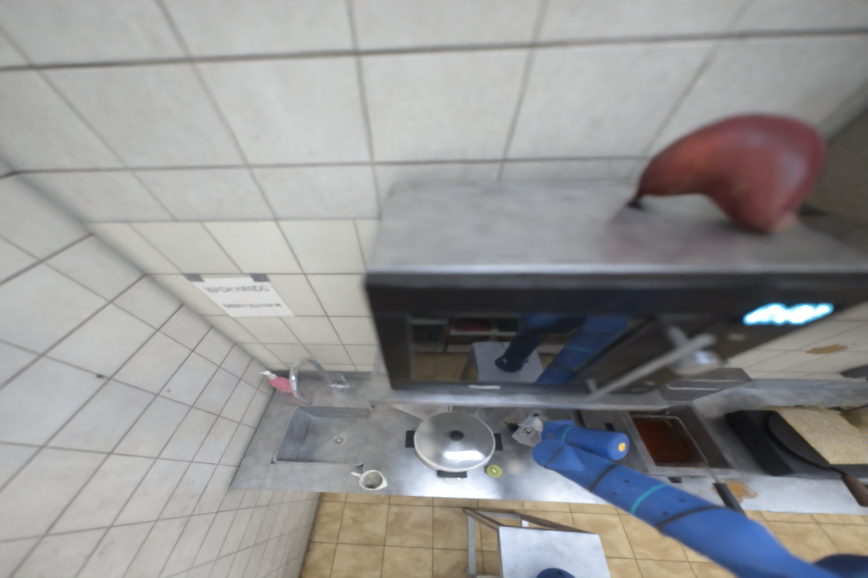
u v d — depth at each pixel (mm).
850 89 272
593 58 259
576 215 278
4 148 351
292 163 355
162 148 344
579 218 274
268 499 1049
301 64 270
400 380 409
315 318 686
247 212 423
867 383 923
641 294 212
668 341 276
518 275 213
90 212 433
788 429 805
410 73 273
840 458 743
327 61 267
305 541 1418
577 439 641
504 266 220
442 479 825
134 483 552
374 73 274
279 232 451
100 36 258
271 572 1095
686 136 229
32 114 316
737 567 304
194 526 706
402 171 359
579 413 957
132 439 545
